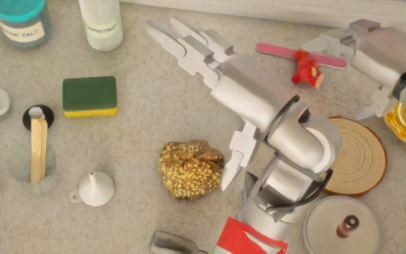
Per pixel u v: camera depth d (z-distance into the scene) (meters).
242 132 0.658
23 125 1.079
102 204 1.022
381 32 0.794
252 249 0.649
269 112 0.622
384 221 1.032
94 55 1.145
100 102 1.069
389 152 1.086
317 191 0.643
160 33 0.636
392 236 1.022
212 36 0.680
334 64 1.154
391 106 0.819
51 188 1.032
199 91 1.122
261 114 0.623
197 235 1.009
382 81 0.770
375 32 0.794
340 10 1.143
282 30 1.187
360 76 1.150
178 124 1.092
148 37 1.167
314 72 1.080
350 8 1.134
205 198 1.036
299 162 0.624
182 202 1.031
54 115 1.090
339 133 0.639
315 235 1.011
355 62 0.783
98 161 1.056
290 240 1.011
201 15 1.193
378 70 0.763
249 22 1.191
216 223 1.018
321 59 1.157
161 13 1.192
